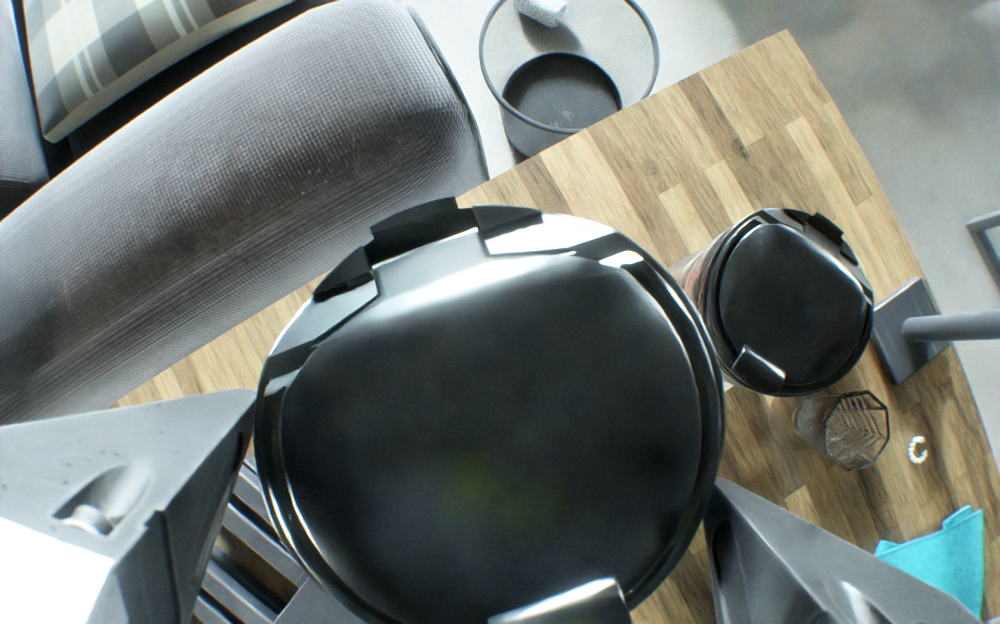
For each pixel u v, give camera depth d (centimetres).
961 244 116.4
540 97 123.5
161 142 62.0
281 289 74.1
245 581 46.5
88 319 63.2
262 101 61.4
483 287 11.2
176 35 71.7
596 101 122.7
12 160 73.5
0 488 6.5
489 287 11.2
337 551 10.9
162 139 62.0
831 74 120.2
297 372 11.5
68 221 62.0
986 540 43.9
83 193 62.2
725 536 11.8
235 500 45.0
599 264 11.3
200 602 44.1
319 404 11.0
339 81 61.4
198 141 61.6
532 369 11.0
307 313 12.2
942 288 116.3
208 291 66.3
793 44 47.3
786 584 9.2
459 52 125.4
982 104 117.2
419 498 10.8
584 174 47.9
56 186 63.7
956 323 36.9
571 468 10.9
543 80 123.6
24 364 63.6
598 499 10.8
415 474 10.8
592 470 10.9
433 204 12.4
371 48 62.6
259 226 63.5
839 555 10.0
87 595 5.4
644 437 11.0
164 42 71.7
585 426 10.9
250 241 64.3
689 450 11.0
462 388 10.9
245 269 66.2
